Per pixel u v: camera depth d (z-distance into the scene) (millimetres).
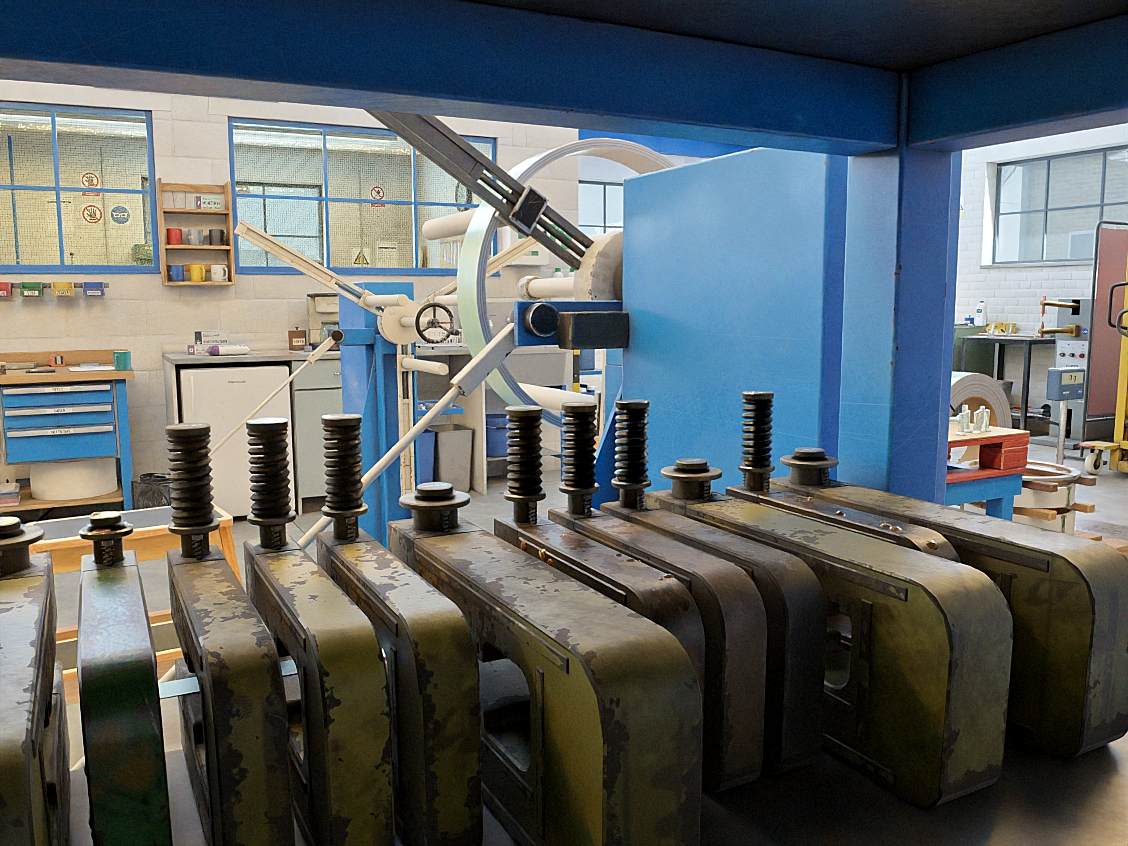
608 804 372
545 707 414
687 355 1126
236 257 5316
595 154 1488
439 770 420
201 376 4706
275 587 476
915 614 479
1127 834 456
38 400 4337
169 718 2563
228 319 5305
